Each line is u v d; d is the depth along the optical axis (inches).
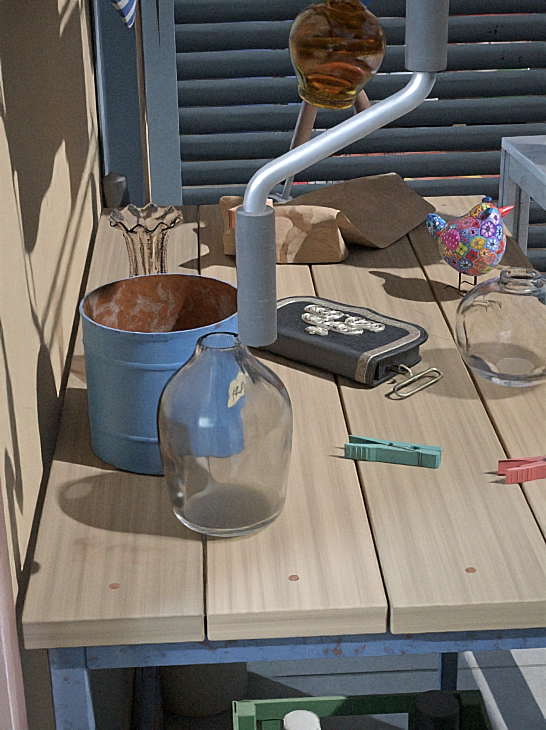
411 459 42.17
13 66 40.27
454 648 36.59
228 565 37.24
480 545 37.97
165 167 112.96
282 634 35.60
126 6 66.33
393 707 66.69
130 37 110.02
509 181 85.83
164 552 37.90
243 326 31.38
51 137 49.20
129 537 38.66
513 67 112.76
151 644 36.00
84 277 60.71
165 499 40.61
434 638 36.42
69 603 35.69
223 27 108.95
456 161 114.94
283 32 109.62
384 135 113.47
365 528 38.90
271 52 110.02
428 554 37.59
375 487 41.07
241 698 82.20
